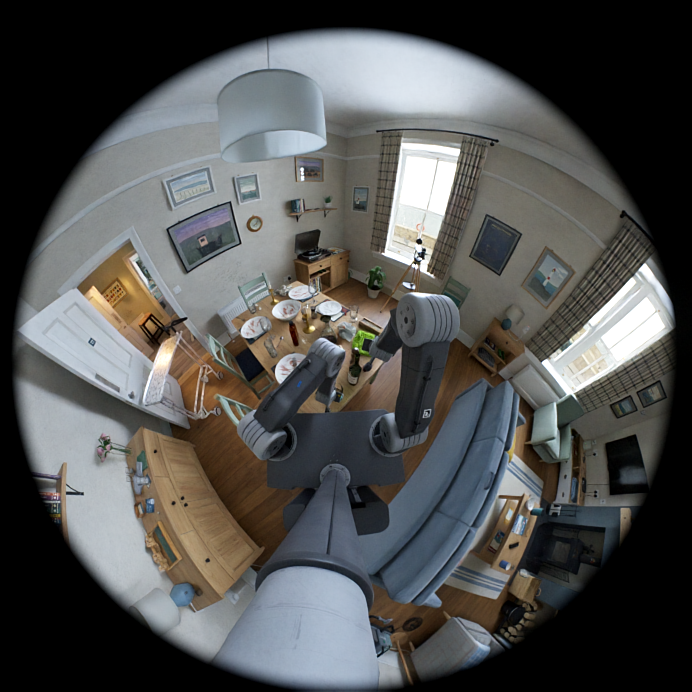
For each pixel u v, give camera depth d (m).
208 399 1.639
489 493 0.521
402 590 0.233
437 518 0.596
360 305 2.669
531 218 0.504
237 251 1.455
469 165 0.536
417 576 0.280
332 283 2.716
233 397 1.697
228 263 1.468
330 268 2.442
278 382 1.032
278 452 0.383
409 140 0.651
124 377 0.602
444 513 0.593
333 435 0.470
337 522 0.071
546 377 1.220
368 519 0.225
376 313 2.570
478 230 1.096
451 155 0.638
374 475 0.401
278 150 0.336
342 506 0.109
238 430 0.325
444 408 1.707
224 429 1.463
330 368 0.430
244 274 1.757
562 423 0.891
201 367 1.600
